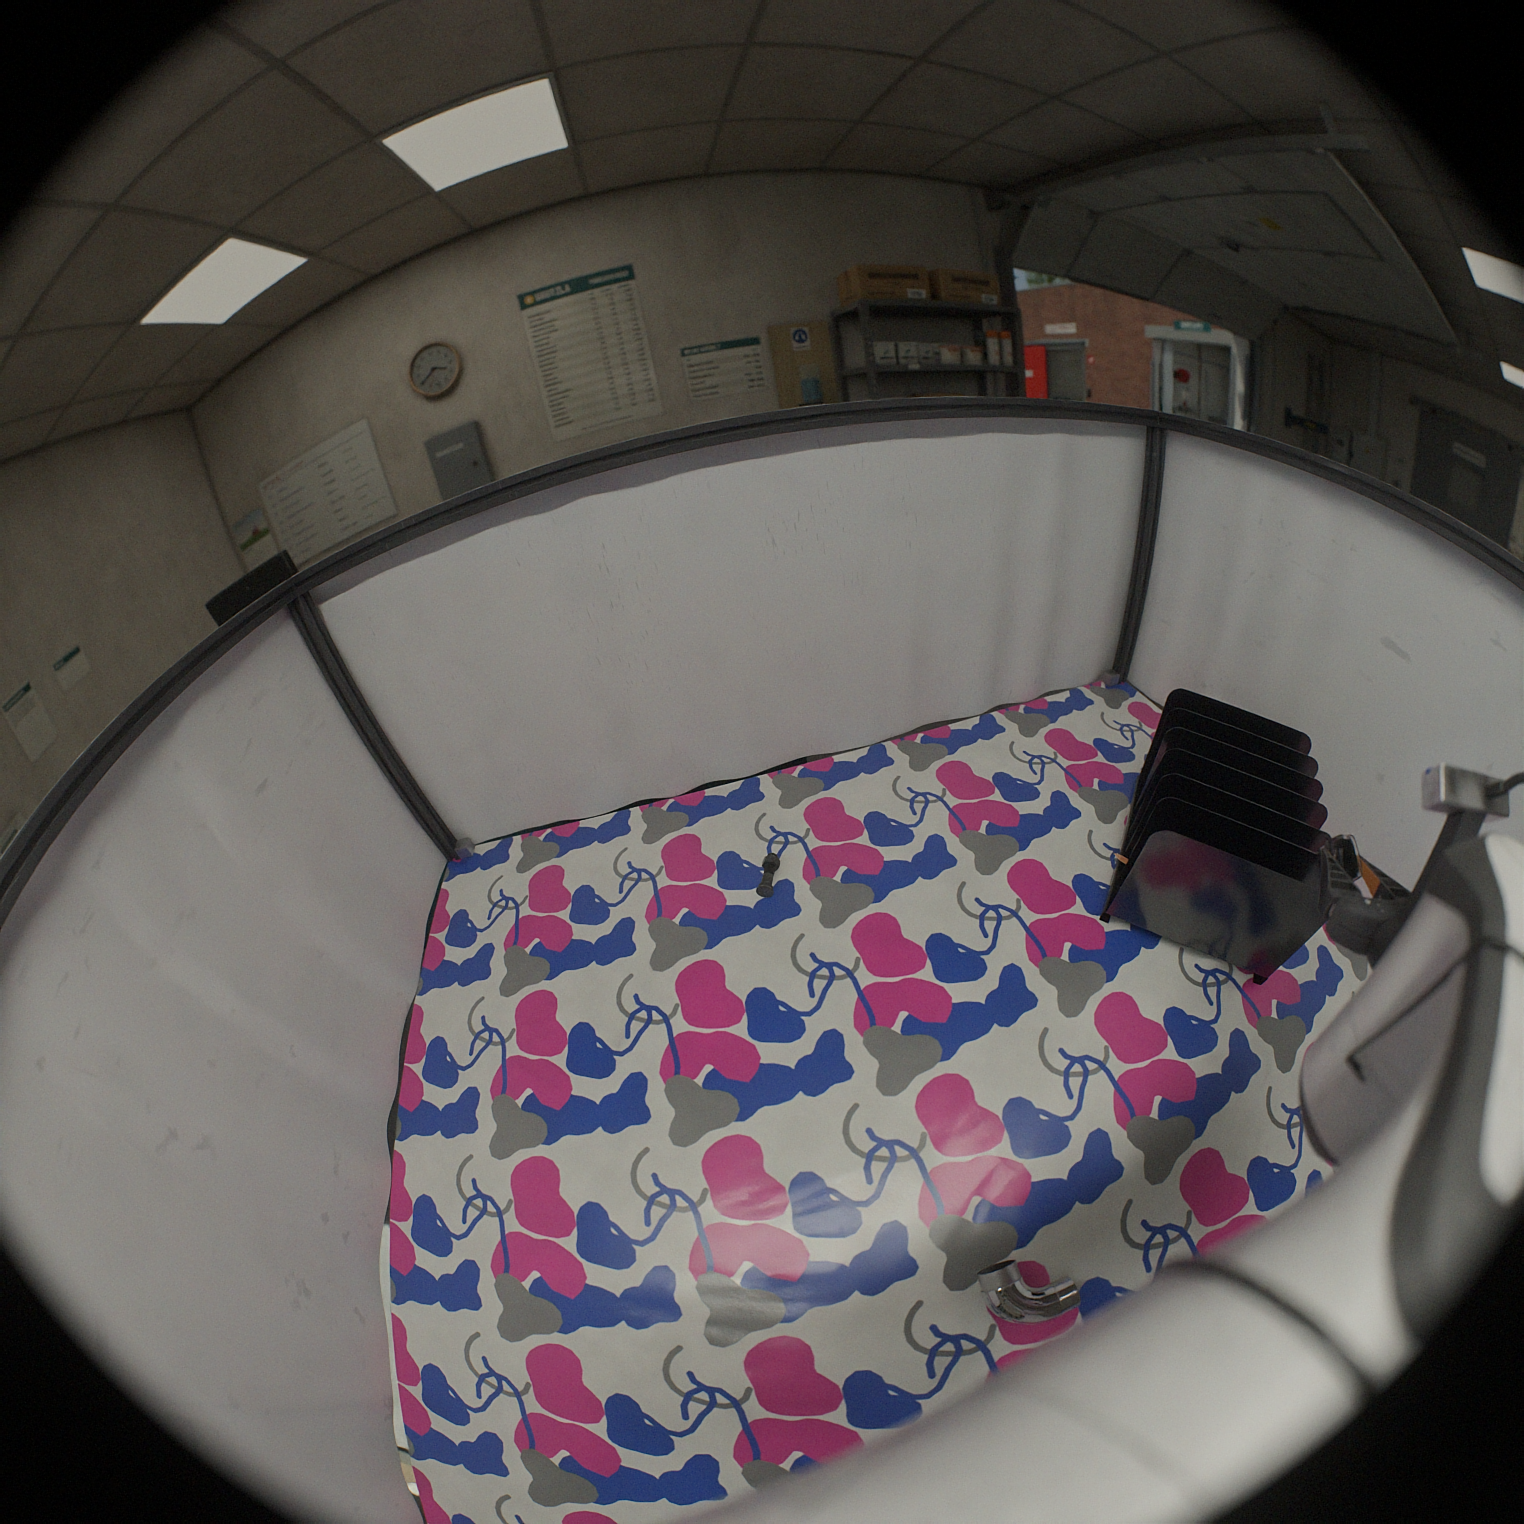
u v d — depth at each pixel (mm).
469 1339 231
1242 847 405
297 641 550
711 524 654
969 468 662
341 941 515
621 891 756
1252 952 393
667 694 797
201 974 275
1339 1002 315
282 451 1791
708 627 743
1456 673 202
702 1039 551
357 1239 283
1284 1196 185
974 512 706
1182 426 556
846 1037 526
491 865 837
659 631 736
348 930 533
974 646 853
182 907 278
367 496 2122
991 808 759
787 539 690
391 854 700
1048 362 7098
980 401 565
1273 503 462
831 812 818
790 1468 123
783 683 833
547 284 1743
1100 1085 398
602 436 2300
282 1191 233
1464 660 185
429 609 628
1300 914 325
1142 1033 426
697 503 633
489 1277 304
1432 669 244
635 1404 192
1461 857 61
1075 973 516
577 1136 459
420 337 1722
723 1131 456
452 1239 337
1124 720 853
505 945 695
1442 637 218
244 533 1951
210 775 357
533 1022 588
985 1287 250
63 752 758
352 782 641
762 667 805
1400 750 316
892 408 566
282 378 1545
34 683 594
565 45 410
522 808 871
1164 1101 352
